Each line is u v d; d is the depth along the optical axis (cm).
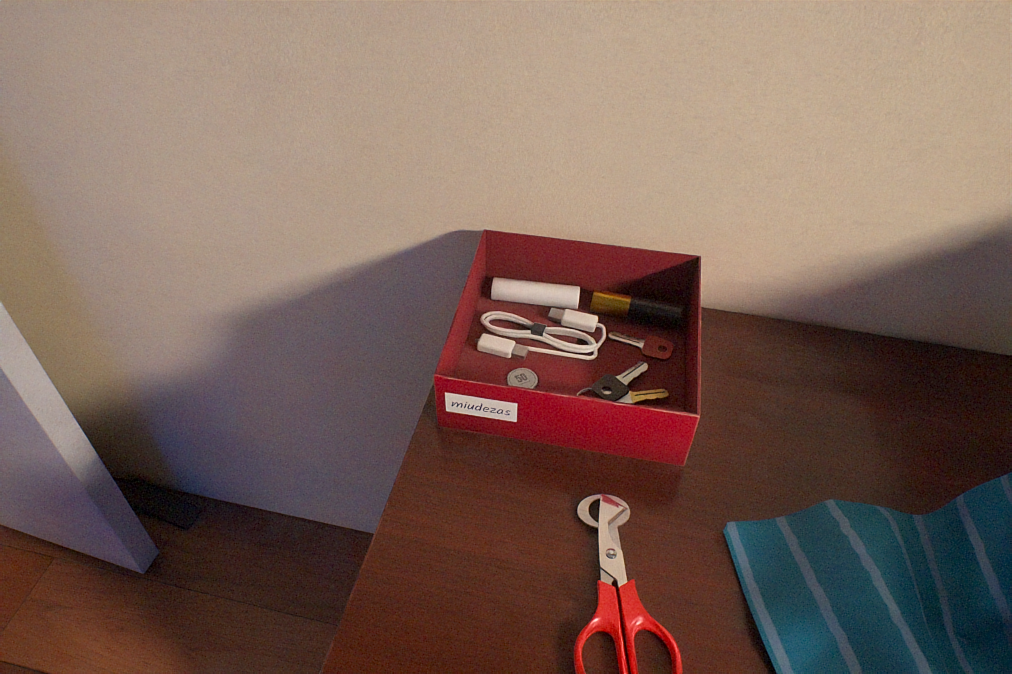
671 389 55.9
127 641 96.0
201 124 62.8
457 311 54.5
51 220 75.8
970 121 48.0
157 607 99.2
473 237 64.5
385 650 42.7
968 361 58.4
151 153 66.4
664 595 45.0
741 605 44.5
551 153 56.9
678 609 44.4
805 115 50.3
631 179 56.8
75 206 73.5
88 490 87.4
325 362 81.6
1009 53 44.8
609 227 60.4
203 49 57.7
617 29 49.2
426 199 62.8
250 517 108.7
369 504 101.3
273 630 97.0
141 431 101.9
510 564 46.4
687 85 50.7
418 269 68.6
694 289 58.7
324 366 82.2
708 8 47.0
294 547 105.4
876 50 46.4
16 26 60.3
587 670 41.9
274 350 82.3
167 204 70.4
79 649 95.3
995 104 47.0
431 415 54.7
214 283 76.7
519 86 53.7
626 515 48.3
